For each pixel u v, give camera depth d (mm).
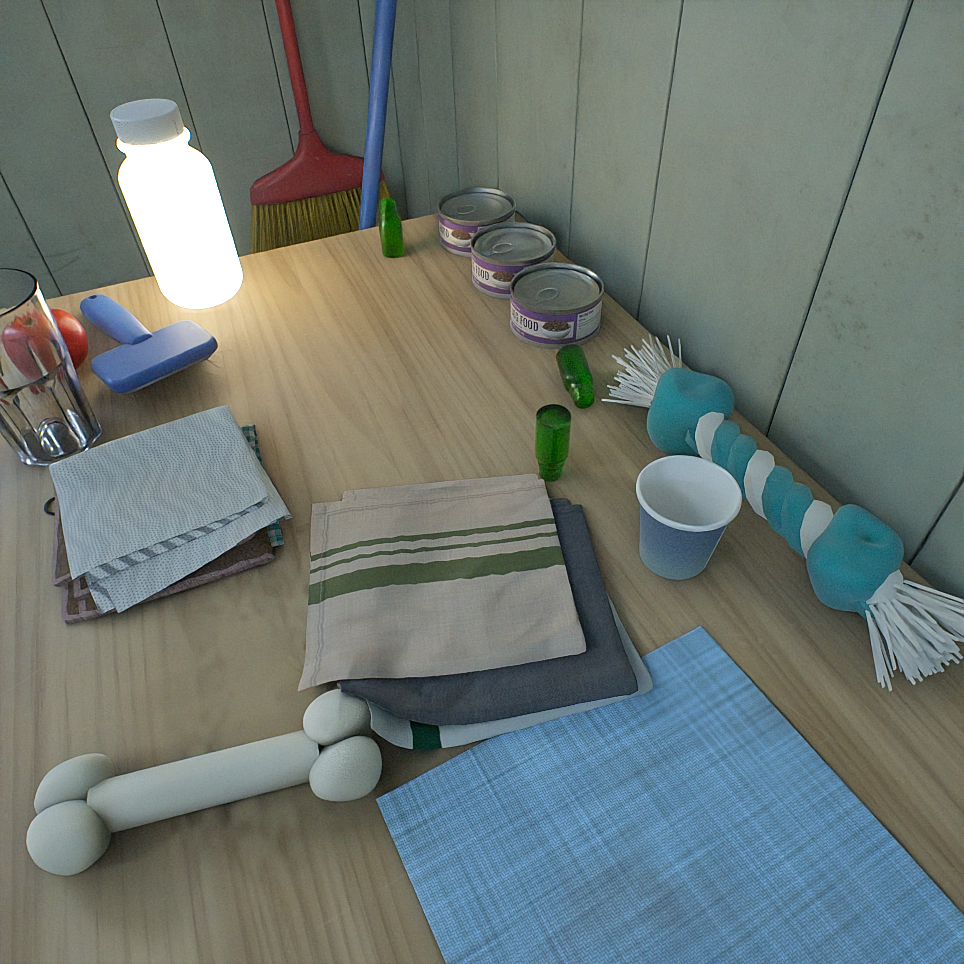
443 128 1091
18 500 527
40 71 1056
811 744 378
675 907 325
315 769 349
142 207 625
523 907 327
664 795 360
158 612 452
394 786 370
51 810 335
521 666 406
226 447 520
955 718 386
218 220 662
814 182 473
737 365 604
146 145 599
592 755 376
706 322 626
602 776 368
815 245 488
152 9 1060
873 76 412
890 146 415
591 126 705
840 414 513
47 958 321
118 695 412
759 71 489
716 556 469
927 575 483
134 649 433
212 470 508
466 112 988
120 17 1052
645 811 355
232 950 320
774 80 479
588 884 333
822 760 370
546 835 348
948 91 375
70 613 449
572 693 384
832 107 444
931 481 458
